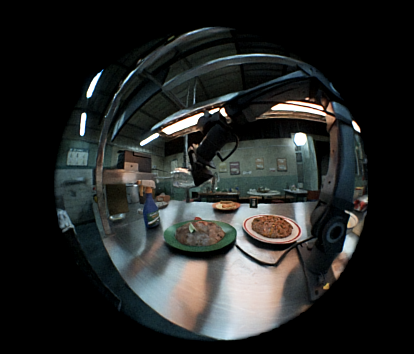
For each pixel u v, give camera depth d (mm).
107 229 213
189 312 57
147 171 489
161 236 284
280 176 2671
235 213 504
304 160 2282
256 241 239
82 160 1082
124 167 350
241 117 184
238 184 3228
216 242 240
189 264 171
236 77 1276
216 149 241
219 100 254
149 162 502
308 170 2138
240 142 3116
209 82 1443
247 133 3034
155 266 149
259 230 263
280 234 211
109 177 264
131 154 385
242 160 3132
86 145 1133
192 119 380
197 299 84
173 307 61
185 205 736
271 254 172
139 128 2742
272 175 2775
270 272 121
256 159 2946
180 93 1699
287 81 69
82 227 858
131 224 343
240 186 3205
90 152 1327
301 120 2152
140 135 3168
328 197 75
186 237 242
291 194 1794
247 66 911
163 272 137
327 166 3426
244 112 165
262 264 149
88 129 1049
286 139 2485
